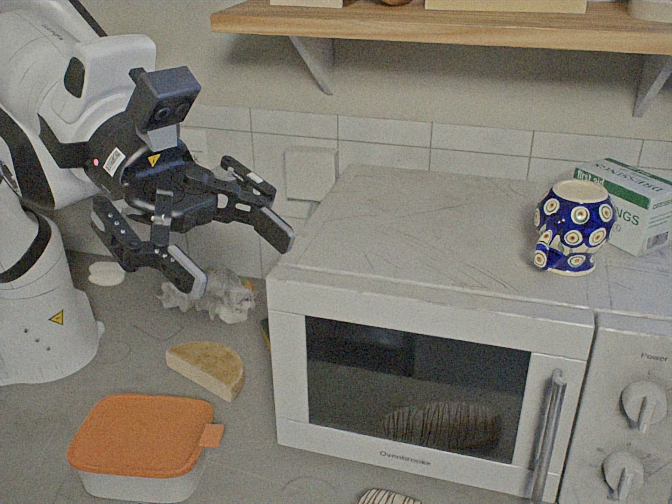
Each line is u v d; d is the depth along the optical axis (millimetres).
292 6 827
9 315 926
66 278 955
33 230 877
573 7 759
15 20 558
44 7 654
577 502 739
